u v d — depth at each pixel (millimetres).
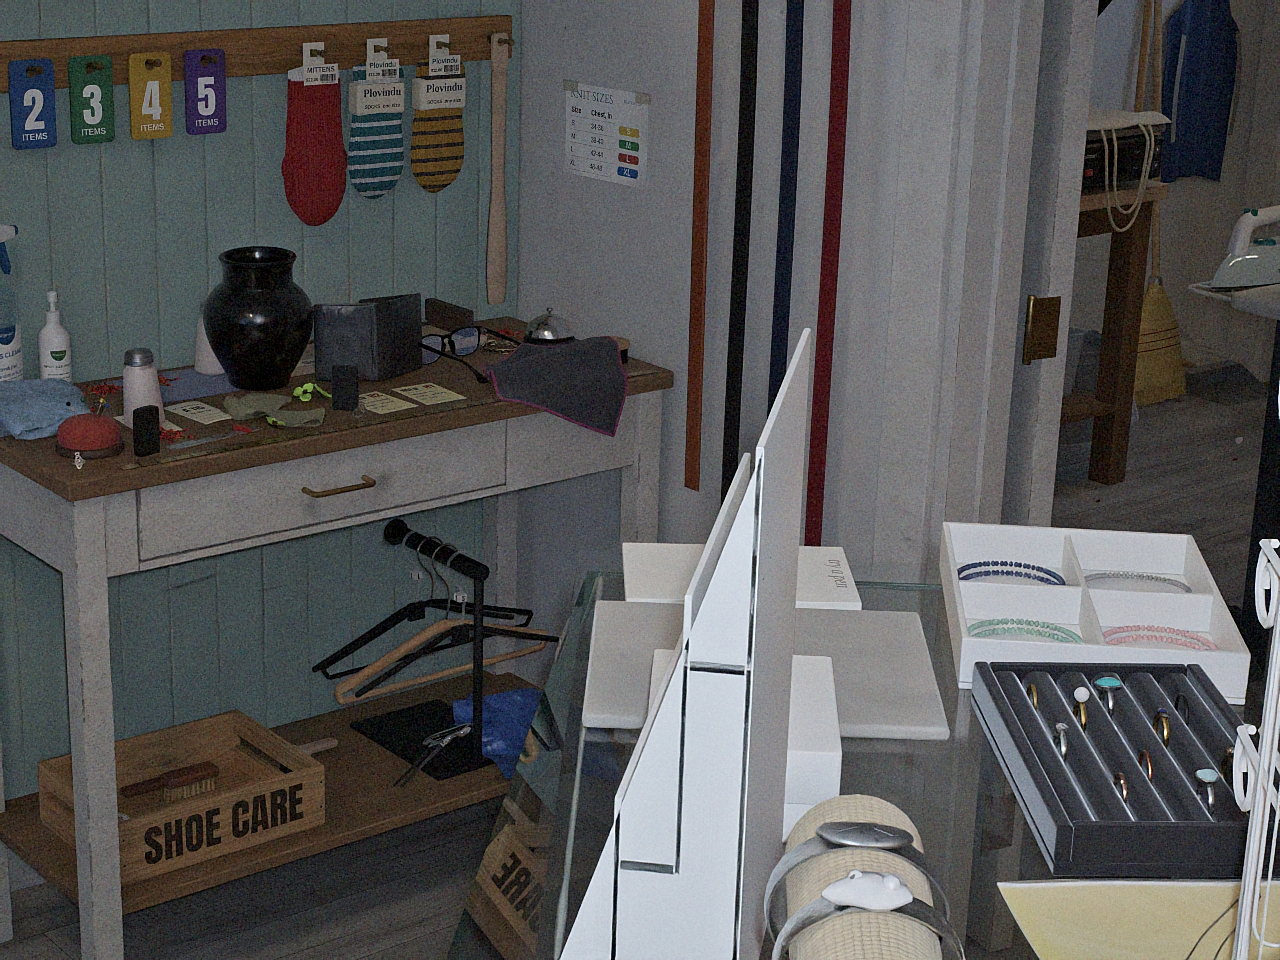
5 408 3079
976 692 1186
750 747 816
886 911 713
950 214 3053
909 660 1237
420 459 3281
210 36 3333
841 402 3293
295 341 3291
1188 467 6088
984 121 3011
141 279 3390
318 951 3467
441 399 3325
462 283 3781
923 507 3176
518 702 3706
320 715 3784
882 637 1269
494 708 3689
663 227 3538
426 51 3586
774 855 977
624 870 833
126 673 3550
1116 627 1288
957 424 3135
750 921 877
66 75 3202
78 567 2950
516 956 3472
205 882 3228
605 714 1154
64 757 3363
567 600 3911
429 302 3688
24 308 3279
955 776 3326
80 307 3336
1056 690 1167
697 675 805
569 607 3910
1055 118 3126
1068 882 1006
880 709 1171
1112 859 1011
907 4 3058
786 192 3237
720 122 3392
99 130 3234
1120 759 1085
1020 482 3294
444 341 3603
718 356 3489
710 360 3505
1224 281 4109
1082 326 6667
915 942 703
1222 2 6664
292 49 3428
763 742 871
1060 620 1308
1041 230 3182
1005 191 3057
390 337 3401
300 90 3403
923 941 709
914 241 3099
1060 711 1139
